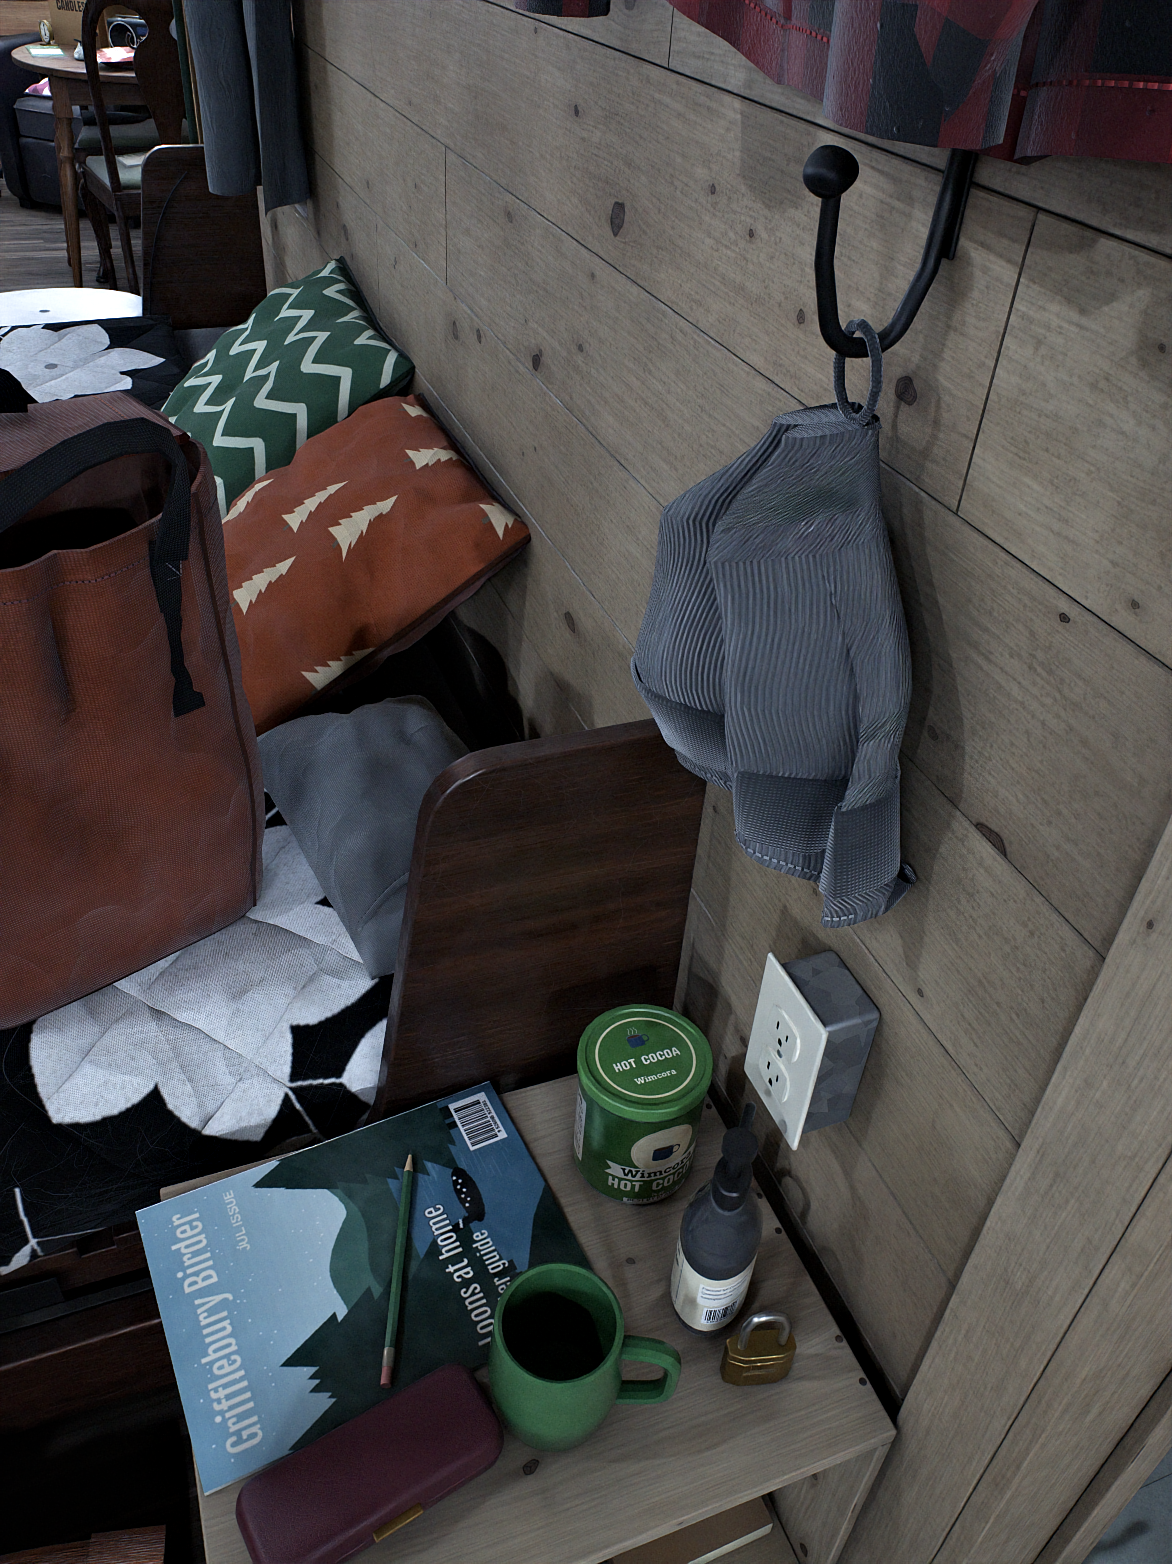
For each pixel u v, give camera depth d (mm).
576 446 1034
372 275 1630
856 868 637
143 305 2356
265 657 1209
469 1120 933
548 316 1042
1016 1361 639
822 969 751
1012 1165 612
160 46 3467
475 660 1484
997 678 574
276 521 1314
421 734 1116
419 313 1438
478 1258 842
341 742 1100
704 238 762
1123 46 332
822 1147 834
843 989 739
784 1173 901
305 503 1302
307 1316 803
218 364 1674
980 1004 633
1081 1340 584
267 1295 813
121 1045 949
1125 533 485
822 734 603
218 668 898
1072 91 348
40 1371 1015
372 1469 700
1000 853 597
